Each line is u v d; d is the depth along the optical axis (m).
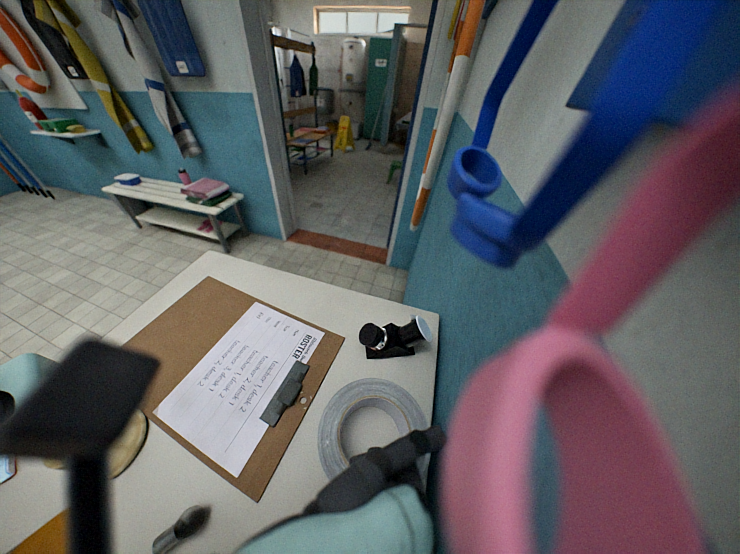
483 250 0.081
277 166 1.497
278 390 0.277
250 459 0.224
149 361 0.060
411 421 0.223
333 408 0.229
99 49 1.150
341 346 0.335
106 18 1.019
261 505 0.199
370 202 2.542
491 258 0.080
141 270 1.552
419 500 0.107
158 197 1.552
